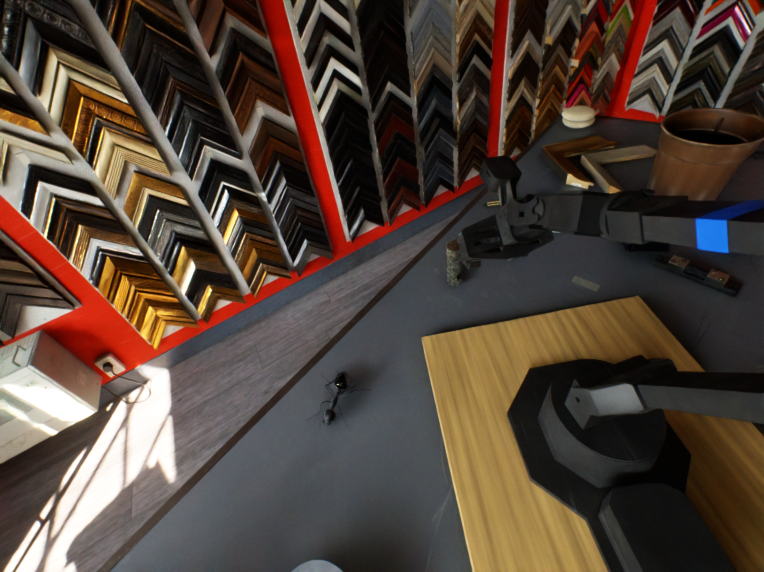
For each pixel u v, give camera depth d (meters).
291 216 1.702
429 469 0.509
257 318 1.961
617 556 0.394
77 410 1.496
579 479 0.447
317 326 1.863
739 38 1.879
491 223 0.522
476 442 0.508
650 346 0.560
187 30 1.175
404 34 1.514
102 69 1.104
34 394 1.369
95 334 1.564
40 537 1.383
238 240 1.633
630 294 0.651
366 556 0.452
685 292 0.634
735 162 0.680
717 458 0.447
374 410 0.586
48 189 1.198
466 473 0.482
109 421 1.686
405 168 1.885
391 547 0.454
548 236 0.534
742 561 0.384
